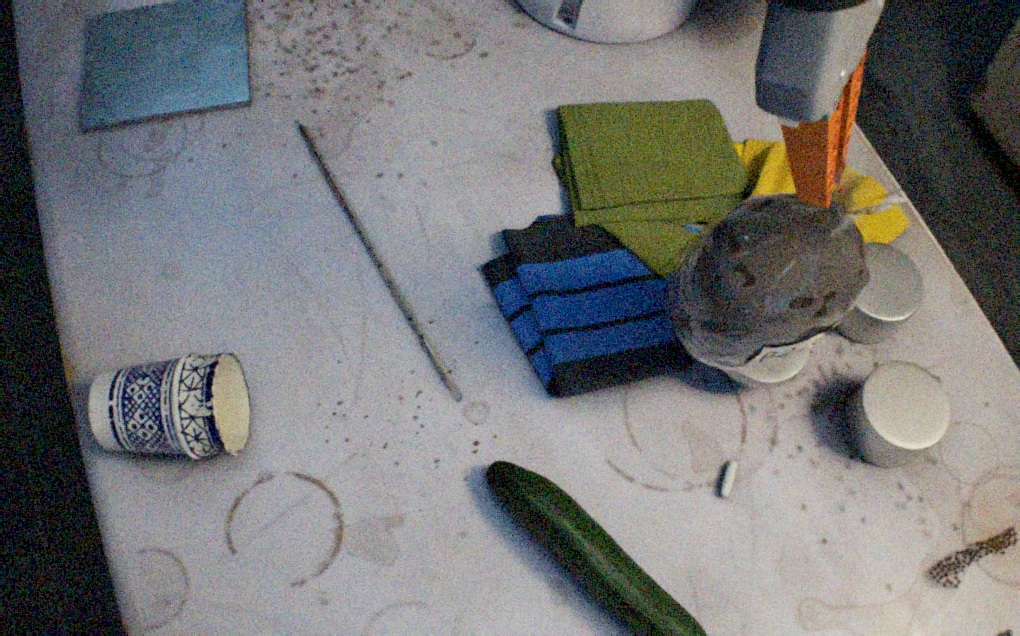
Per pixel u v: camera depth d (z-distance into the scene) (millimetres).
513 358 735
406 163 816
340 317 744
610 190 789
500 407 715
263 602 638
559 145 826
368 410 709
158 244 768
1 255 1782
